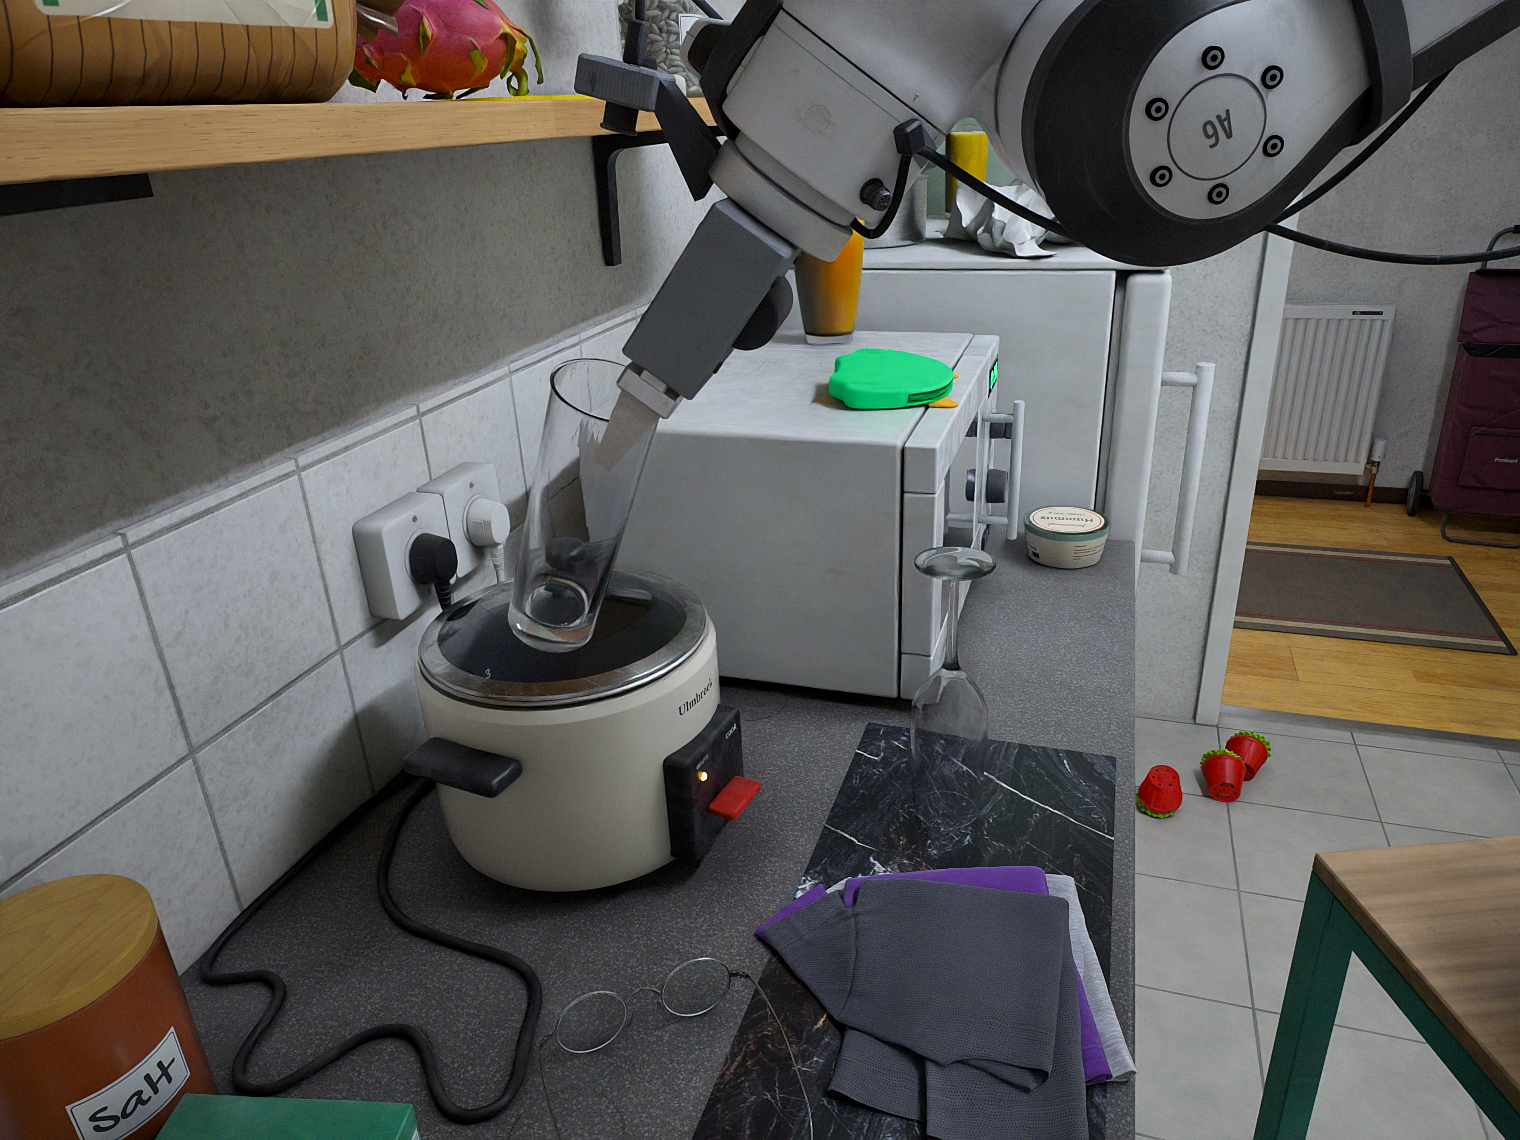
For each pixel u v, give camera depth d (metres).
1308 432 3.723
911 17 0.397
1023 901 0.677
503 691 0.683
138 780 0.656
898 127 0.415
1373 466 3.724
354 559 0.830
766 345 1.230
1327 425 3.692
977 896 0.687
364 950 0.715
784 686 1.017
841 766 0.889
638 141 1.135
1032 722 0.939
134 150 0.365
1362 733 2.477
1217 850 2.121
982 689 0.995
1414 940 0.713
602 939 0.715
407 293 0.878
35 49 0.387
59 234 0.586
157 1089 0.540
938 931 0.666
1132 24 0.333
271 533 0.744
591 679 0.690
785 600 0.955
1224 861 2.090
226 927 0.737
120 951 0.516
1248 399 2.215
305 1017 0.664
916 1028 0.612
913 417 0.924
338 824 0.841
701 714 0.749
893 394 0.940
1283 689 2.673
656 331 0.445
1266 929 1.916
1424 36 0.340
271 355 0.742
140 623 0.647
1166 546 2.417
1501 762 2.349
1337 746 2.434
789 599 0.953
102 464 0.624
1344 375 3.612
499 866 0.738
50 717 0.596
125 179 0.401
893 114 0.412
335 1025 0.657
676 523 0.959
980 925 0.667
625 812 0.719
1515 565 3.285
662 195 1.344
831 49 0.404
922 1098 0.585
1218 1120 1.567
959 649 1.069
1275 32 0.327
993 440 1.277
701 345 0.444
